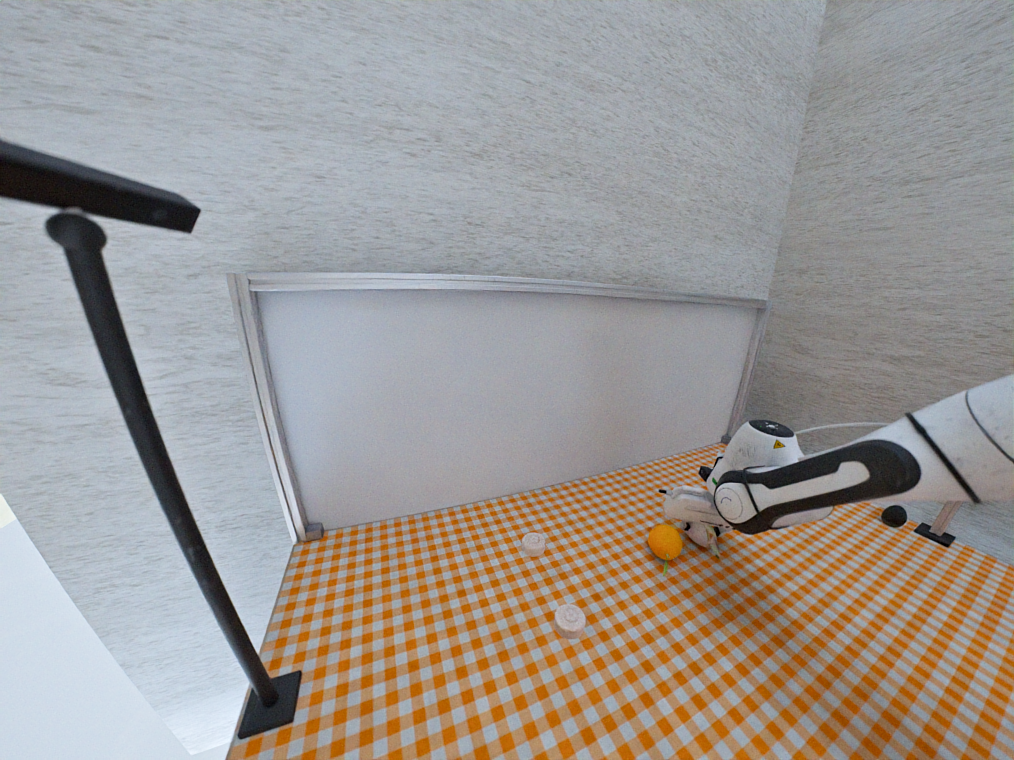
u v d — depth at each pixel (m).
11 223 0.371
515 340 0.696
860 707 0.349
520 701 0.371
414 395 0.647
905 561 0.577
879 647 0.419
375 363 0.597
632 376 0.864
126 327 0.463
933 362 0.753
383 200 0.563
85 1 0.335
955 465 0.242
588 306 0.740
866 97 0.793
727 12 0.708
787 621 0.468
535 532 0.688
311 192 0.513
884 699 0.355
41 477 0.467
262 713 0.332
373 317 0.570
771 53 0.803
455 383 0.674
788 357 1.098
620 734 0.337
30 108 0.346
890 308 0.822
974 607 0.471
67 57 0.345
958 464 0.240
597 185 0.723
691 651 0.430
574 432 0.844
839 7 0.803
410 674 0.397
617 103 0.676
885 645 0.421
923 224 0.737
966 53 0.620
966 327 0.692
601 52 0.624
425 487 0.723
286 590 0.508
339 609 0.483
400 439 0.664
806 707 0.354
